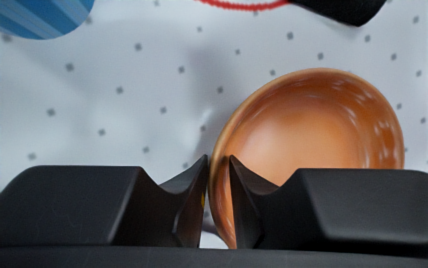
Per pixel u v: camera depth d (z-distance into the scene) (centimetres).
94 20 12.5
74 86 12.8
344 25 16.1
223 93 14.9
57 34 11.9
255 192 6.3
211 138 15.3
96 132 13.5
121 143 14.0
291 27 15.2
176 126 14.6
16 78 12.2
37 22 10.4
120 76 13.3
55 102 12.8
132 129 14.0
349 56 16.6
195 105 14.6
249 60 14.9
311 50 15.8
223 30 14.2
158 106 14.1
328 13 15.2
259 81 15.3
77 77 12.8
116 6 12.6
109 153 13.9
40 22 10.5
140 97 13.8
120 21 12.8
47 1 9.6
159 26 13.3
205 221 16.2
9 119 12.4
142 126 14.1
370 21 16.5
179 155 15.0
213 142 15.3
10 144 12.7
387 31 16.9
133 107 13.8
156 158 14.6
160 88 13.9
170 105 14.3
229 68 14.7
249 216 6.7
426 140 19.7
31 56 12.2
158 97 14.0
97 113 13.4
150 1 13.0
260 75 15.3
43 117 12.8
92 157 13.7
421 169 20.2
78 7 11.3
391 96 18.1
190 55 14.0
